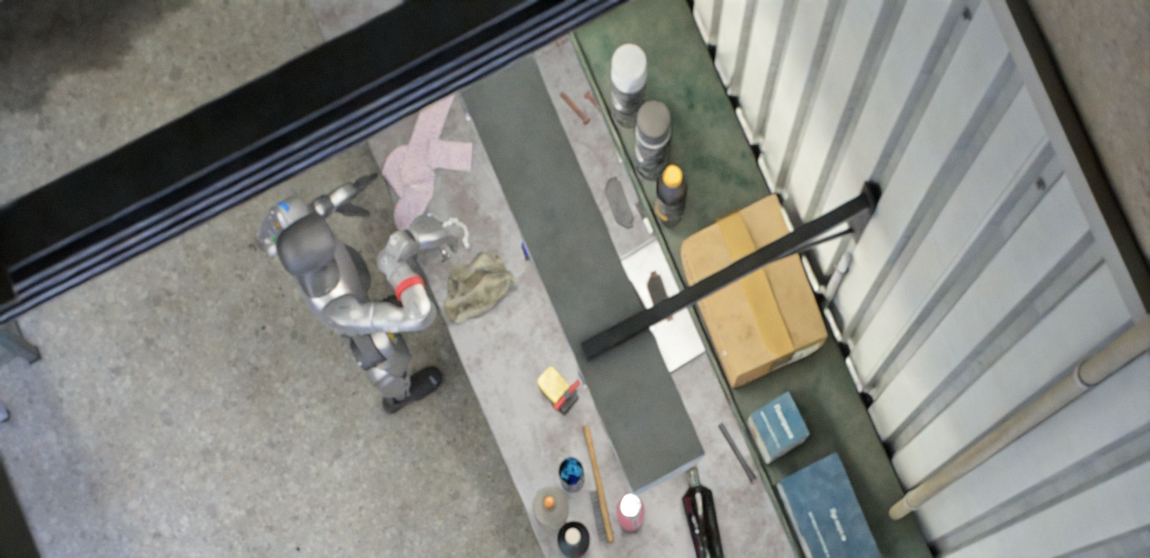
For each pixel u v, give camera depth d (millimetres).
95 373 5144
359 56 837
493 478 5115
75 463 5123
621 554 4191
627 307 2596
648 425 2581
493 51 866
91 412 5135
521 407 4222
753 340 3036
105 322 5156
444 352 5146
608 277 2599
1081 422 2072
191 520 5108
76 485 5117
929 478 3001
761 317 3041
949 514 2924
